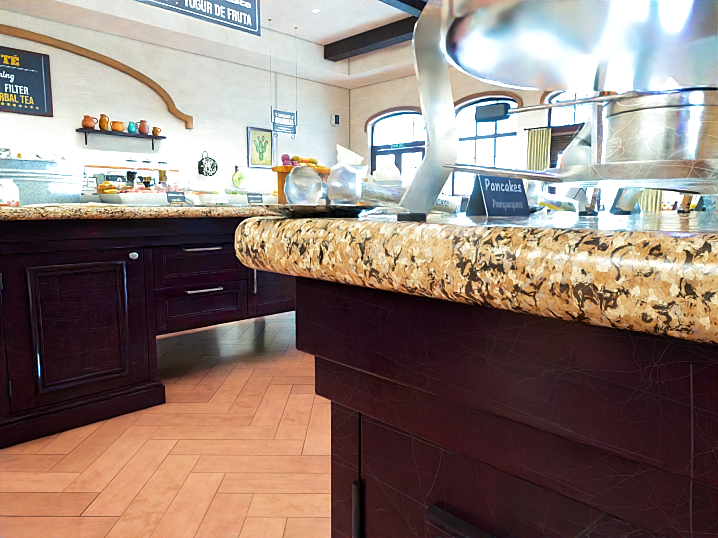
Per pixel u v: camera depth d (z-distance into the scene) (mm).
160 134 8560
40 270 1963
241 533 1432
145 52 8262
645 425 271
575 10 320
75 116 7624
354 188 450
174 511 1533
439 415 386
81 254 2070
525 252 265
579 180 366
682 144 355
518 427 339
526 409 320
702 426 252
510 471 347
